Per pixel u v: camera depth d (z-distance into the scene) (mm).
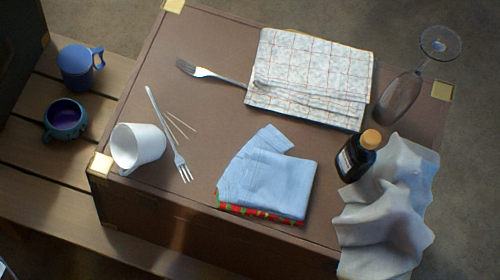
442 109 1156
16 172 1462
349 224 1026
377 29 1959
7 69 1319
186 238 1267
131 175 1094
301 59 1147
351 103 1123
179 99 1148
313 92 1124
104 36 1924
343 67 1143
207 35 1197
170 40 1191
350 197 1078
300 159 1093
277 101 1127
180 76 1165
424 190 1048
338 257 1053
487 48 1945
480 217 1752
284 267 1207
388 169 1019
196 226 1165
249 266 1293
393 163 1011
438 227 1738
